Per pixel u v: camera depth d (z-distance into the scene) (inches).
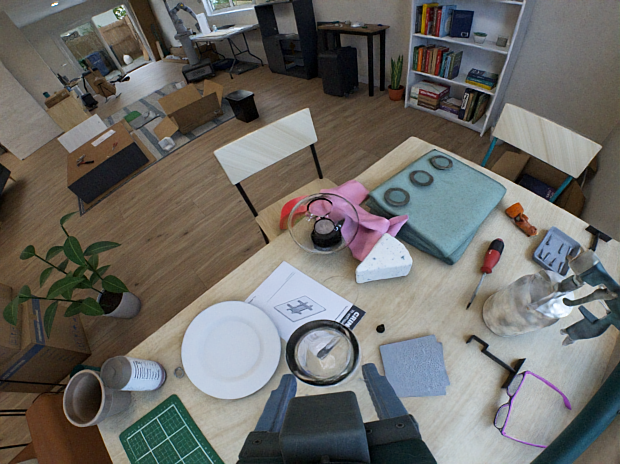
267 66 143.74
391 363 15.64
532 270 18.14
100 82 159.03
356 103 95.42
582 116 53.21
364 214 22.58
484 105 71.53
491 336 15.75
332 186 43.34
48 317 31.46
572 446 5.53
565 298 10.71
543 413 11.68
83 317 51.72
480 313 16.96
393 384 14.74
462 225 19.74
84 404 13.39
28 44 104.90
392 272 18.74
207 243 61.46
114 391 14.04
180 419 14.56
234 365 16.91
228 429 14.12
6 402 37.52
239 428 14.14
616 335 13.25
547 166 47.72
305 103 100.59
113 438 13.58
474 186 22.32
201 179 77.92
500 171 49.32
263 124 93.86
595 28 37.25
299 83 116.36
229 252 58.93
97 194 81.93
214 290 21.26
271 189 70.12
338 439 2.80
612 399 5.36
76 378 13.62
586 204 43.11
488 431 11.89
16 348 30.98
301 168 73.93
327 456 2.71
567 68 48.29
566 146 26.70
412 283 19.41
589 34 39.05
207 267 57.07
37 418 18.23
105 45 202.99
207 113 100.20
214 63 157.90
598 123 50.74
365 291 19.60
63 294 35.98
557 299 11.13
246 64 150.91
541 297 11.48
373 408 14.21
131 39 297.44
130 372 13.40
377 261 18.20
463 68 70.89
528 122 29.36
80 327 48.89
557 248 18.68
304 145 37.69
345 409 3.45
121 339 47.46
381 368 15.83
